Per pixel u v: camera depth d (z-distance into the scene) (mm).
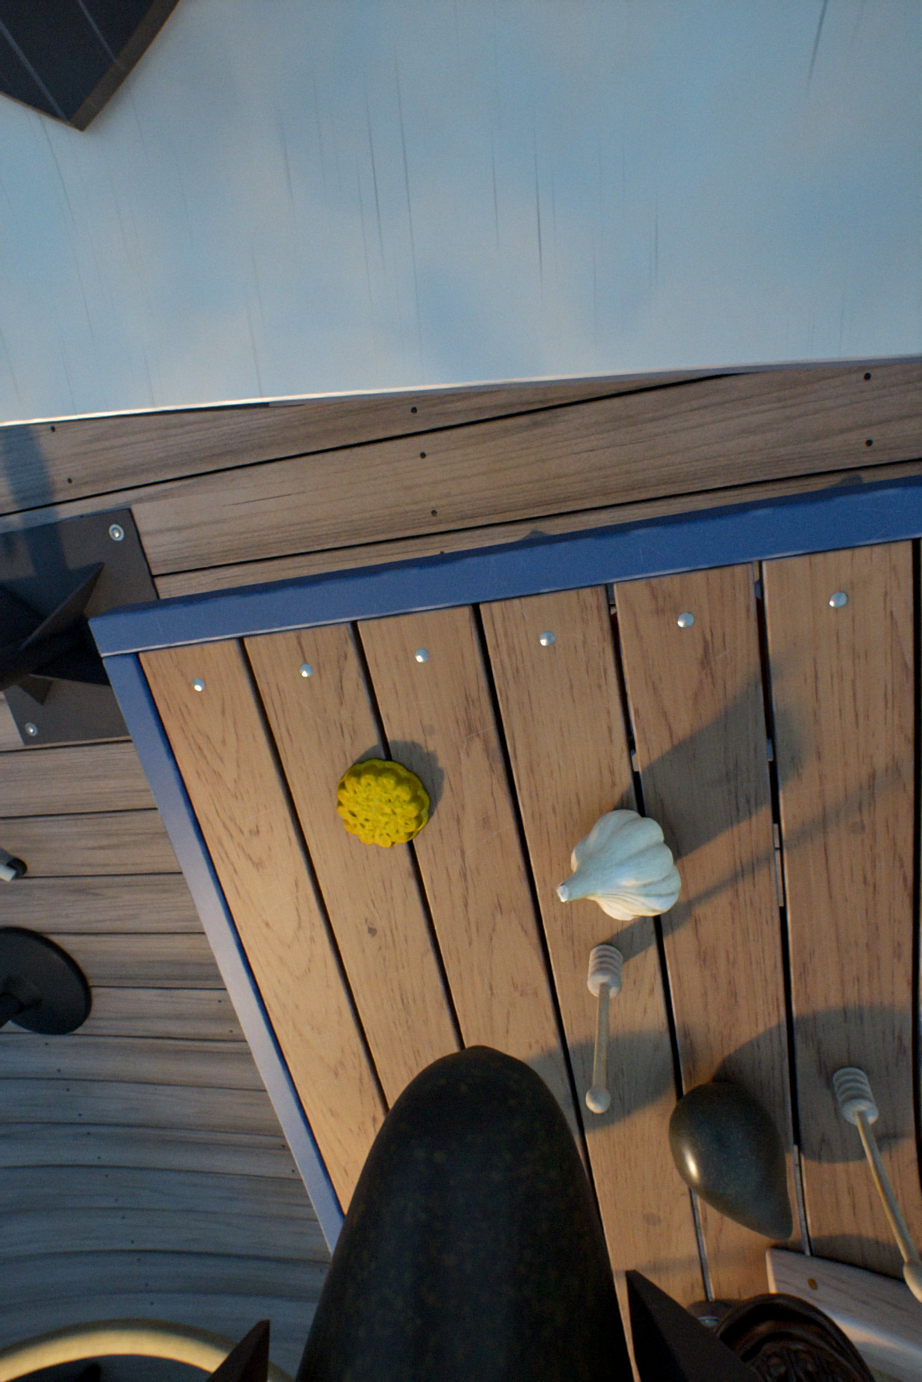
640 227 342
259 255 379
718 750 407
